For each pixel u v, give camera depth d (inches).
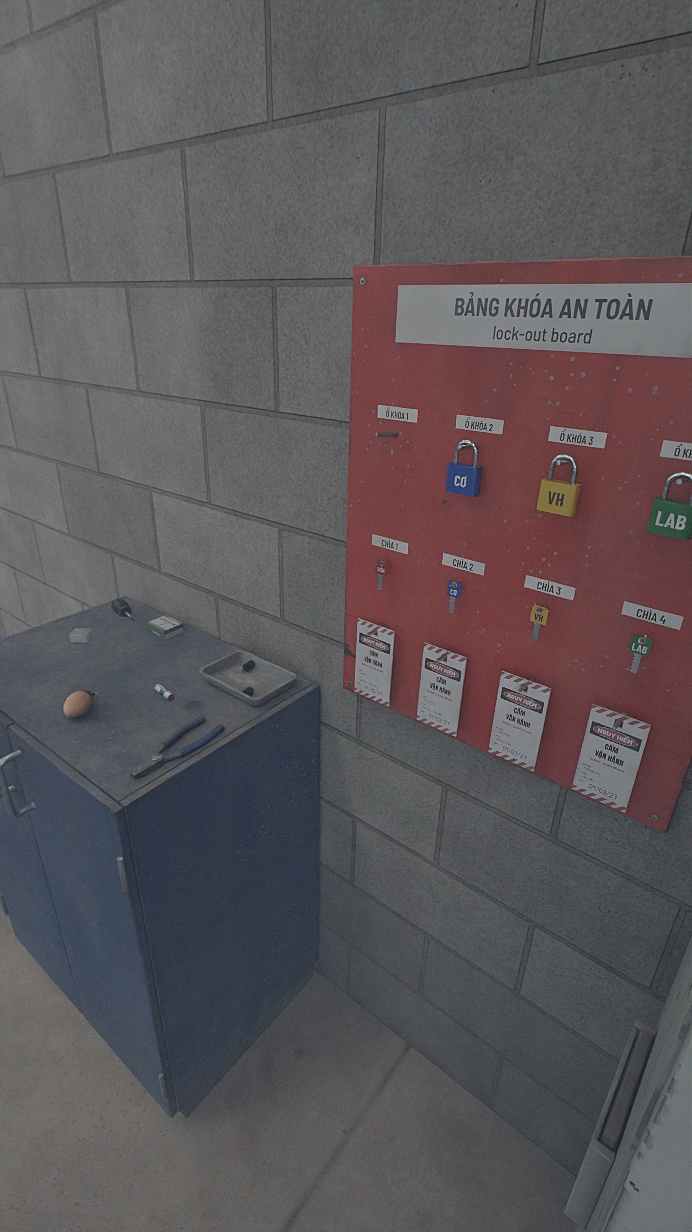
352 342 35.91
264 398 42.46
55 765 39.24
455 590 36.21
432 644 39.69
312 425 40.62
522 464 32.02
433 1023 54.69
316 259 36.28
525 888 42.56
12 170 51.43
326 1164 49.86
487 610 36.28
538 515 32.40
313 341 38.35
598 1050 43.37
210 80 36.70
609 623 31.96
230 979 50.66
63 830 42.34
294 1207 47.41
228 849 45.18
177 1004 45.86
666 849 34.93
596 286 27.22
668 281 25.56
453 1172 49.60
